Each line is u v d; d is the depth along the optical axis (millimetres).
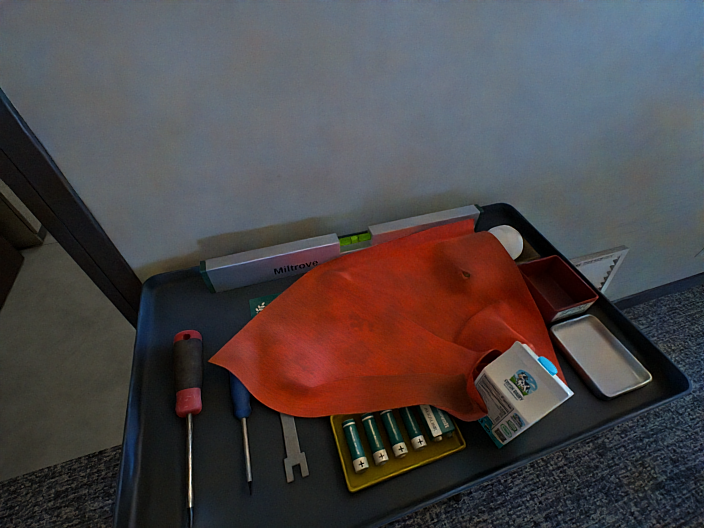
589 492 978
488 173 594
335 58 382
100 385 1162
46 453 1018
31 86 316
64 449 1027
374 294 486
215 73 355
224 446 354
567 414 384
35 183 365
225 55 347
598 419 380
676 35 509
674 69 557
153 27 313
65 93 327
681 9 480
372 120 451
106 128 359
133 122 363
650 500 968
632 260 1095
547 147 594
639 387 400
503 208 618
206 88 362
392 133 475
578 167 662
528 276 519
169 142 390
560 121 560
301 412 375
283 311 468
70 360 1221
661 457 1044
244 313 467
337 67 389
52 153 360
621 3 444
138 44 319
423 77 431
